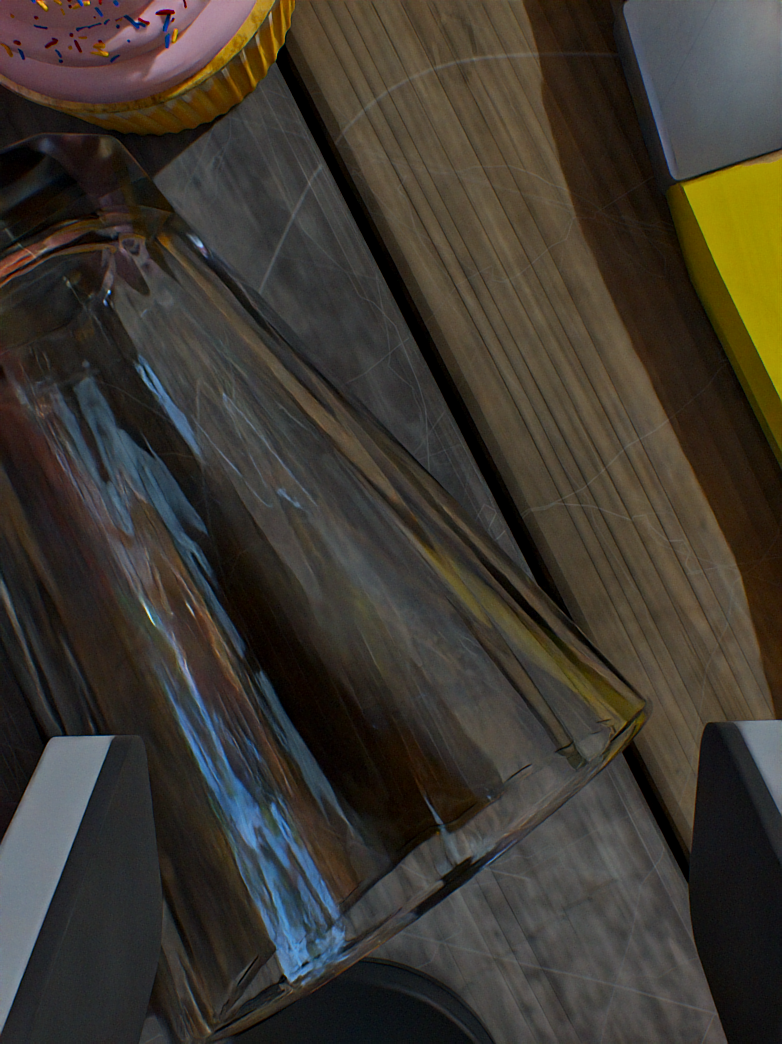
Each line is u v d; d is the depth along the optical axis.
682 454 0.223
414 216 0.223
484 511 0.225
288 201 0.224
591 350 0.222
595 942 0.229
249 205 0.224
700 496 0.223
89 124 0.225
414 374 0.225
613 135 0.220
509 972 0.230
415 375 0.225
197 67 0.190
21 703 0.232
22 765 0.233
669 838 0.381
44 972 0.074
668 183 0.211
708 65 0.206
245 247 0.225
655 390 0.222
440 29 0.220
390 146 0.222
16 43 0.180
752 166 0.207
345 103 0.222
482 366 0.223
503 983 0.230
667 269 0.221
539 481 0.224
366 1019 0.221
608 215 0.221
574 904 0.229
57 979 0.075
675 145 0.208
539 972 0.230
